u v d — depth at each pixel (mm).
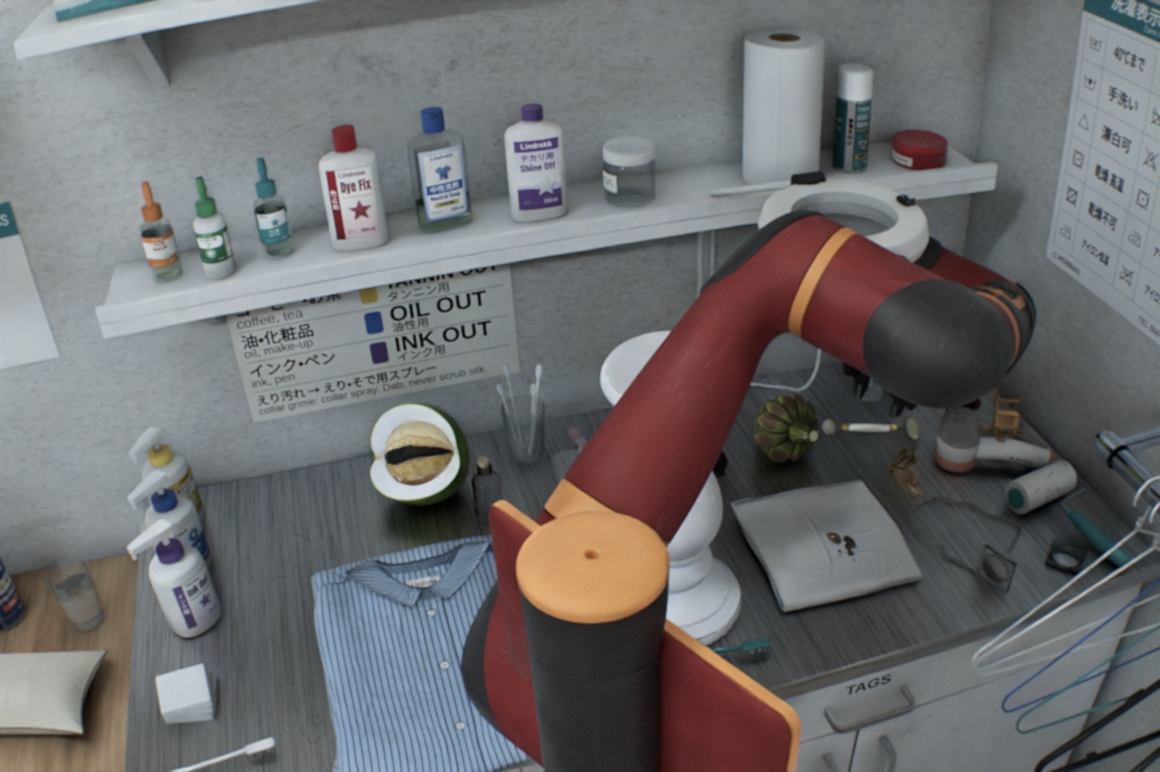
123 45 1172
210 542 1426
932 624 1233
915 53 1458
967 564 1314
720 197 1325
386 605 1278
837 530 1358
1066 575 1280
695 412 854
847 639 1225
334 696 1151
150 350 1402
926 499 1420
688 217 1318
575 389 1628
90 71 1176
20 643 1398
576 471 875
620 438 860
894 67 1463
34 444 1427
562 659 558
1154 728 1362
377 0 1231
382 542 1414
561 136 1287
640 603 537
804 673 1187
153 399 1443
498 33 1295
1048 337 1494
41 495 1475
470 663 849
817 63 1293
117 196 1272
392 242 1311
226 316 1404
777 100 1309
